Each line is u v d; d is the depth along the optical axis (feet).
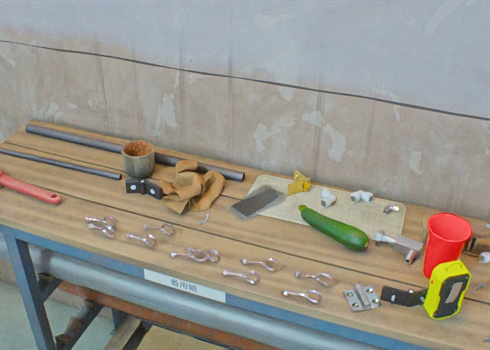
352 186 5.300
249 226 4.865
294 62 4.858
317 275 4.295
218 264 4.503
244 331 5.017
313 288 4.307
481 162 4.714
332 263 4.521
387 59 4.553
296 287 4.315
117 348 6.861
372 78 4.684
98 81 5.703
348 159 5.166
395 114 4.777
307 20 4.620
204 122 5.512
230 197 5.193
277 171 5.511
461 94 4.478
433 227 4.330
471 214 5.003
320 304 4.181
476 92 4.423
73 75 5.776
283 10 4.647
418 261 4.536
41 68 5.878
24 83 6.074
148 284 5.297
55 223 4.862
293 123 5.174
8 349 7.347
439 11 4.203
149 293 5.261
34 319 5.642
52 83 5.932
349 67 4.706
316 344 4.825
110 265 4.727
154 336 6.980
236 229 4.833
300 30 4.687
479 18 4.119
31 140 5.899
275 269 4.419
